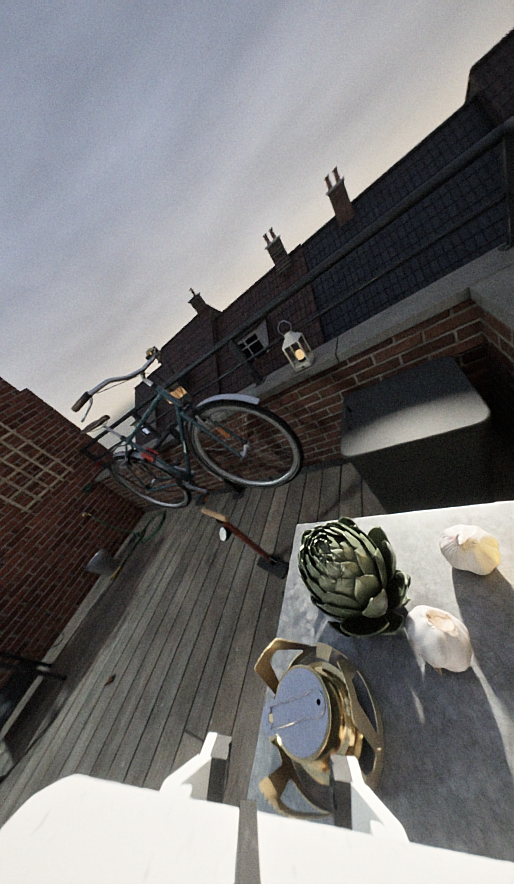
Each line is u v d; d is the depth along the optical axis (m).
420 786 0.185
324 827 0.092
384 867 0.082
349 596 0.228
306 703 0.213
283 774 0.213
